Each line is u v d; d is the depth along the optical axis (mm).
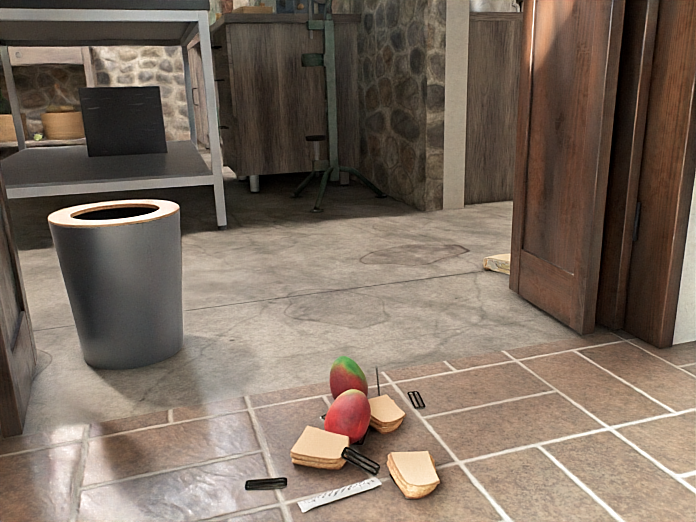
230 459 937
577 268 1301
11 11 2015
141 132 2980
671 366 1193
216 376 1204
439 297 1601
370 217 2557
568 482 863
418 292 1643
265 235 2307
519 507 816
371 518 803
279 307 1563
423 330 1394
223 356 1291
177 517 816
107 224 1140
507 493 843
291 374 1203
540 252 1452
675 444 945
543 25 1353
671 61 1157
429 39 2447
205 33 2199
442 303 1557
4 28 2671
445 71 2503
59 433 1024
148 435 1009
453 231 2283
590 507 813
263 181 3576
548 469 892
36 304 1639
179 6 2143
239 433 1006
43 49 4474
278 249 2108
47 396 1148
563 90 1303
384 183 3059
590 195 1234
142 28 2803
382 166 3059
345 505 829
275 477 891
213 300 1628
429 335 1366
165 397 1129
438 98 2525
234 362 1262
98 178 2252
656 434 972
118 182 2247
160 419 1056
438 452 939
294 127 3122
